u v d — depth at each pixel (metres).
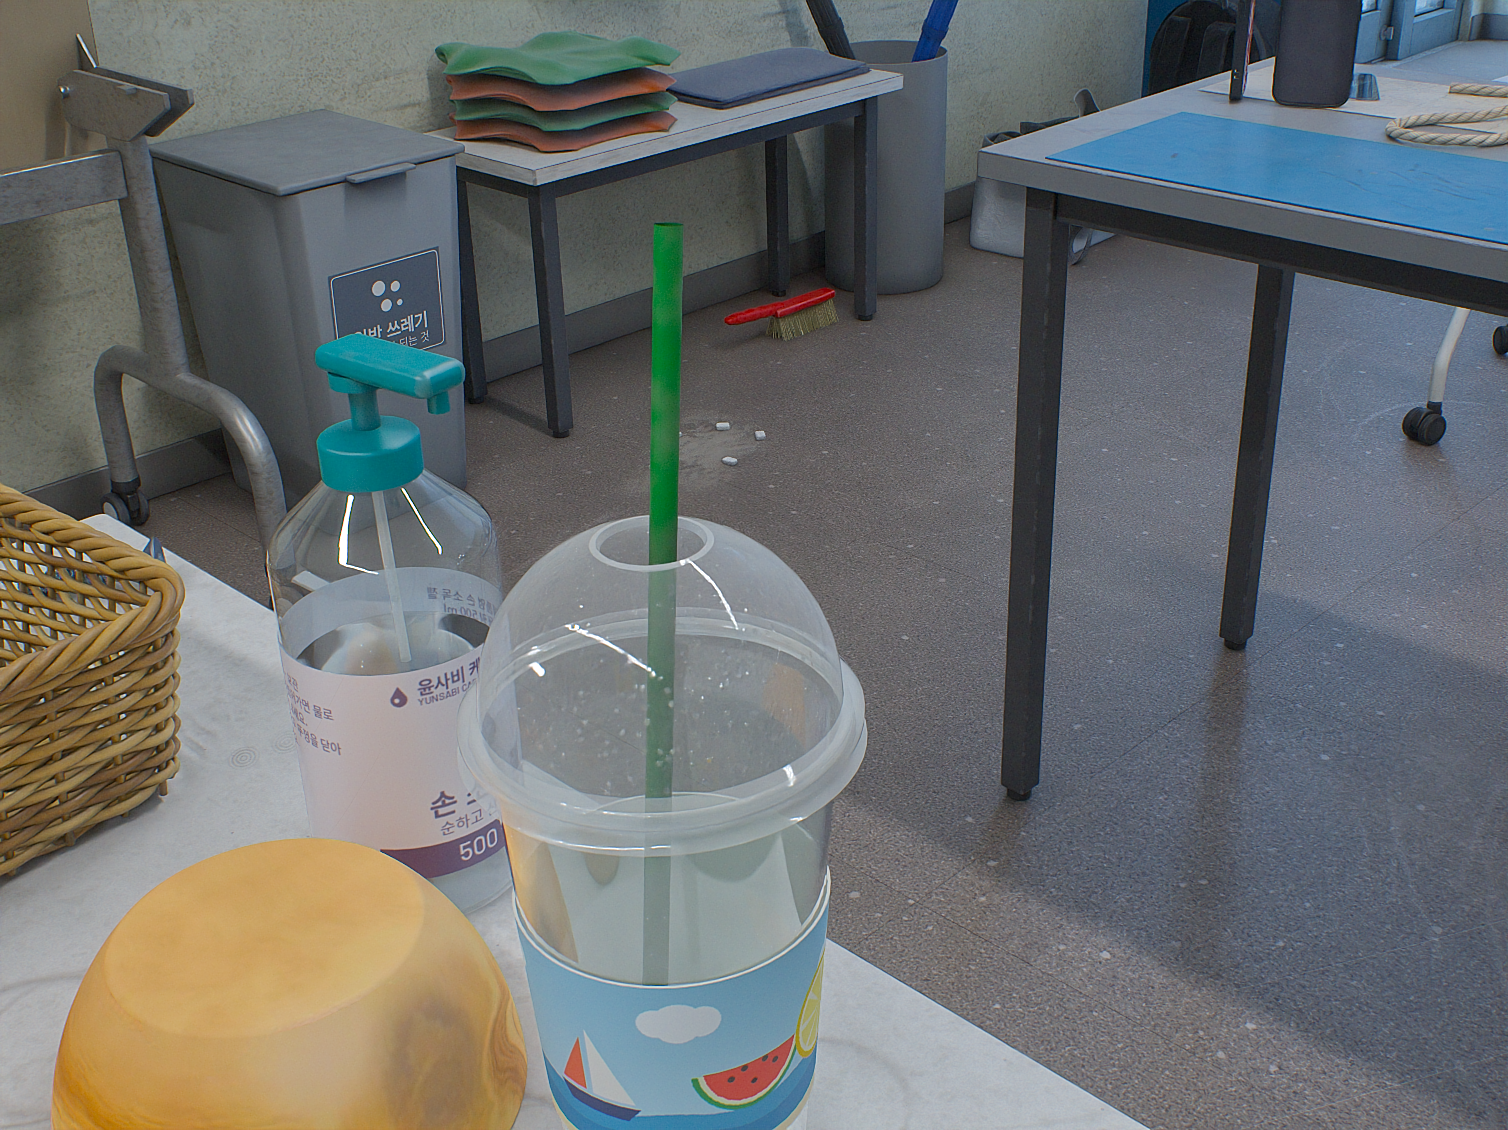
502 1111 0.521
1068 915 1.776
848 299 3.511
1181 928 1.753
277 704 0.751
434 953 0.512
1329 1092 1.550
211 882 0.536
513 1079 0.530
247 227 2.421
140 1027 0.483
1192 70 3.918
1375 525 2.542
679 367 0.425
